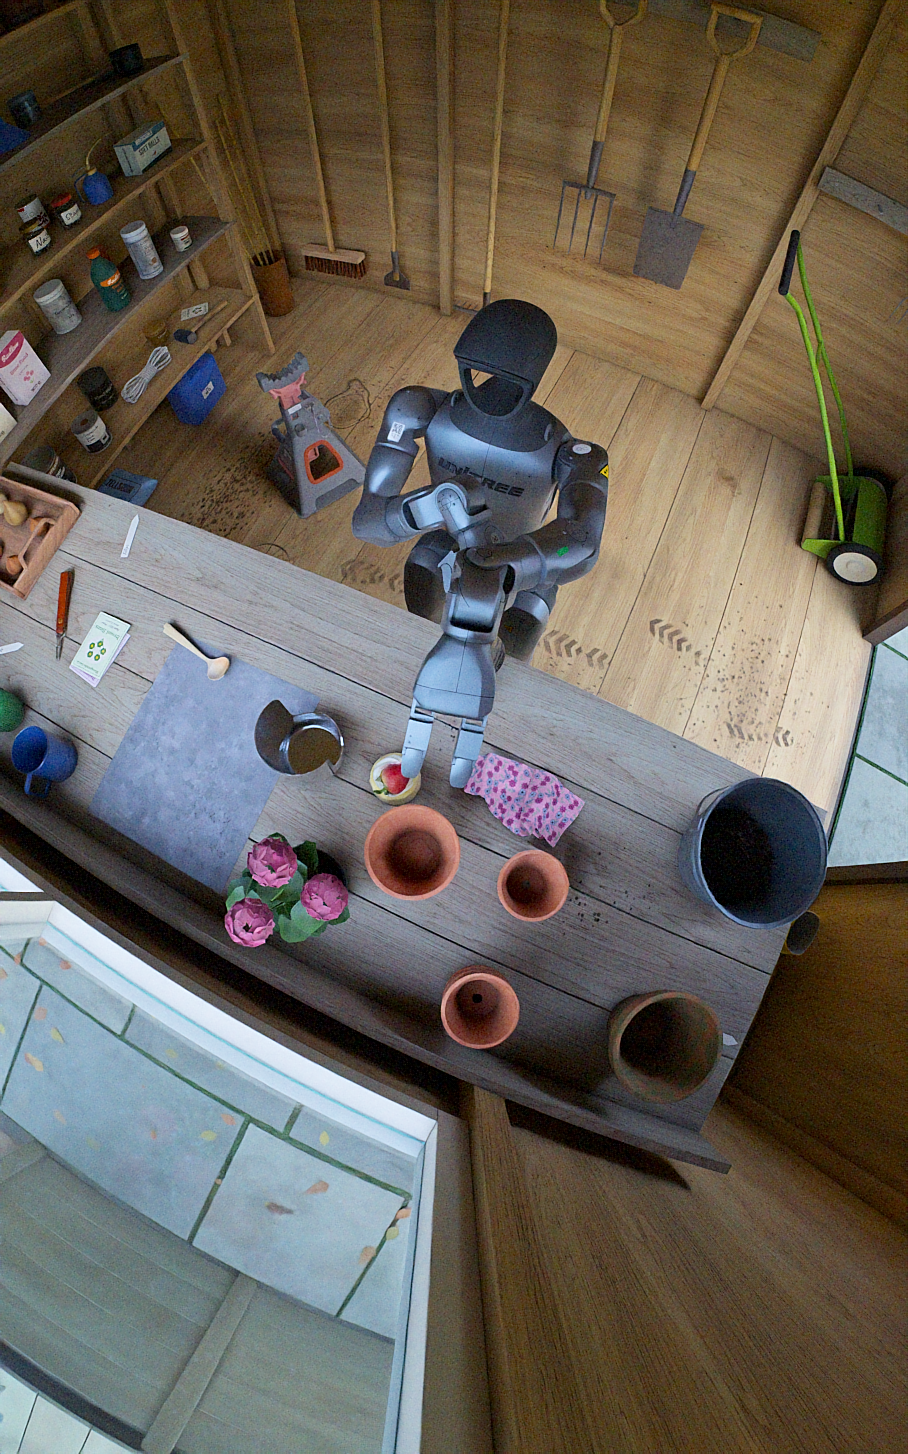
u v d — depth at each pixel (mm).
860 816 1770
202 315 1864
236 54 1201
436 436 800
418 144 1493
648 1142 687
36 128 802
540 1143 699
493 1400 201
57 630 983
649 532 1995
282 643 981
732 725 1840
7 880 649
